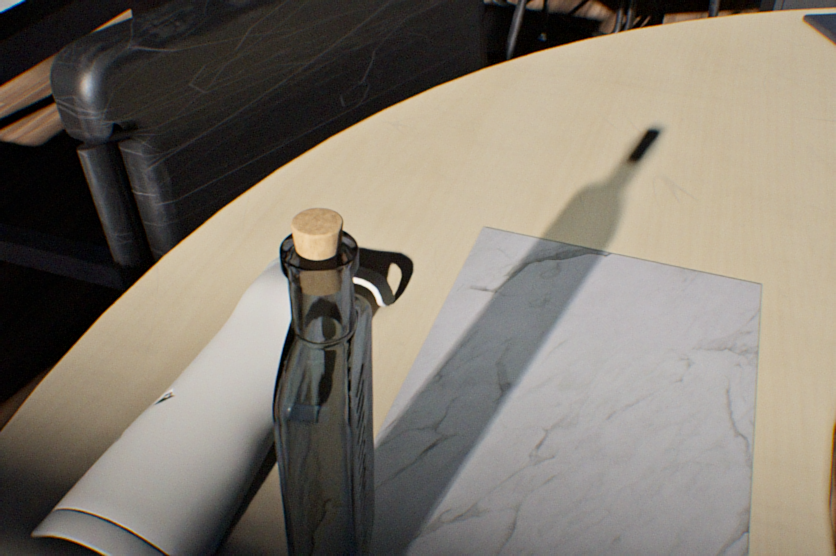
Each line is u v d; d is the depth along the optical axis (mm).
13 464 482
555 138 791
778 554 447
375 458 490
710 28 1006
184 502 431
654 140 792
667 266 639
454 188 719
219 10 748
